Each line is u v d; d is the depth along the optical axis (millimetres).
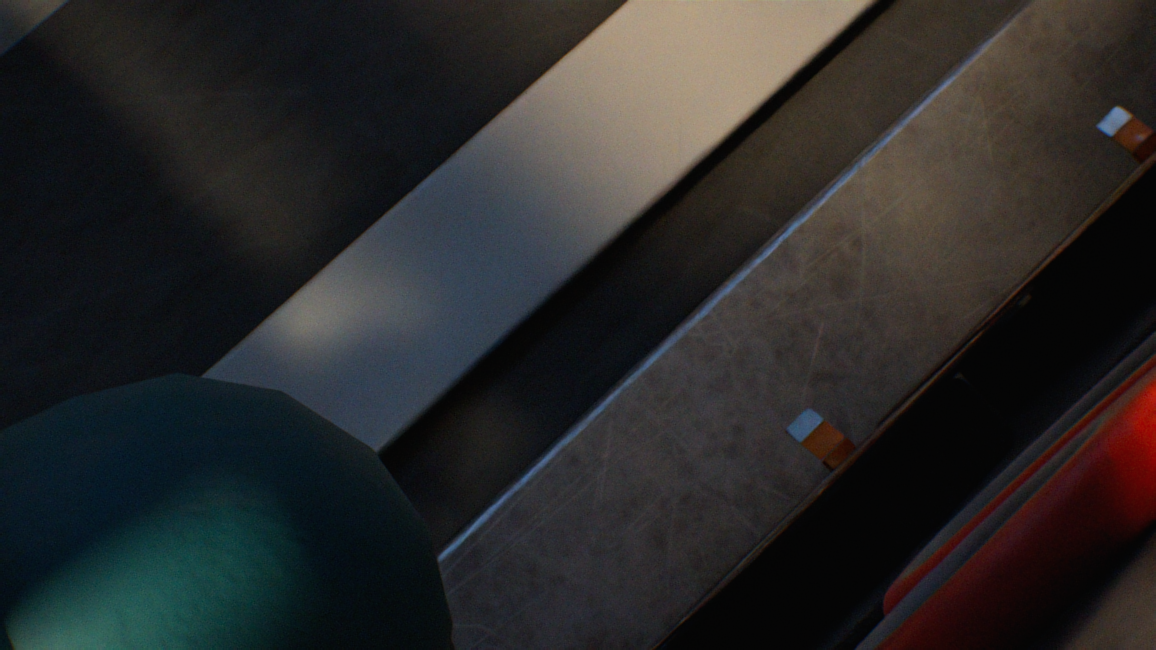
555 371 736
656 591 692
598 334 740
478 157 735
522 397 732
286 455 79
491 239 730
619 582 691
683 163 745
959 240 730
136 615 76
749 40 758
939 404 540
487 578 685
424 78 750
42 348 713
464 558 685
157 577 77
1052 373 644
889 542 531
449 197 731
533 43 758
